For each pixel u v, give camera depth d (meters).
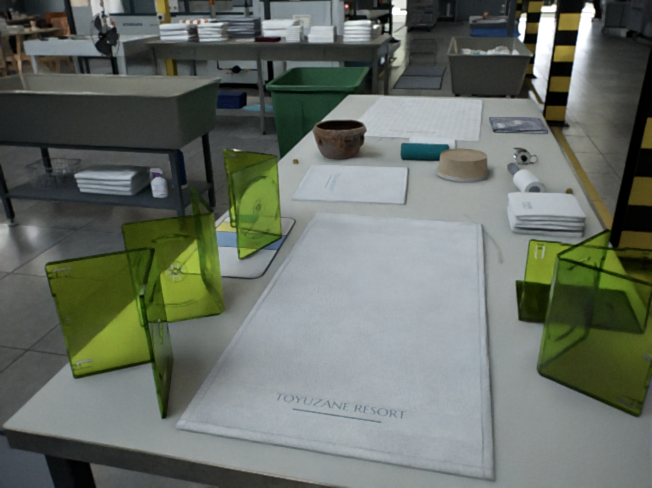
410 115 2.363
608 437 0.698
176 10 7.979
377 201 1.443
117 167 3.627
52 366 2.306
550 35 15.070
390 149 1.908
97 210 3.904
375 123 2.242
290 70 4.361
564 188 1.524
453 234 1.251
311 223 1.320
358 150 1.825
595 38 14.120
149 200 3.432
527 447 0.686
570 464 0.661
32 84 3.808
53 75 3.751
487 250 1.185
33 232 3.573
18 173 4.715
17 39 10.072
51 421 0.742
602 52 11.498
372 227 1.296
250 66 8.146
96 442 0.707
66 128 3.225
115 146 3.221
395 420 0.726
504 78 4.367
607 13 14.667
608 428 0.712
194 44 5.510
